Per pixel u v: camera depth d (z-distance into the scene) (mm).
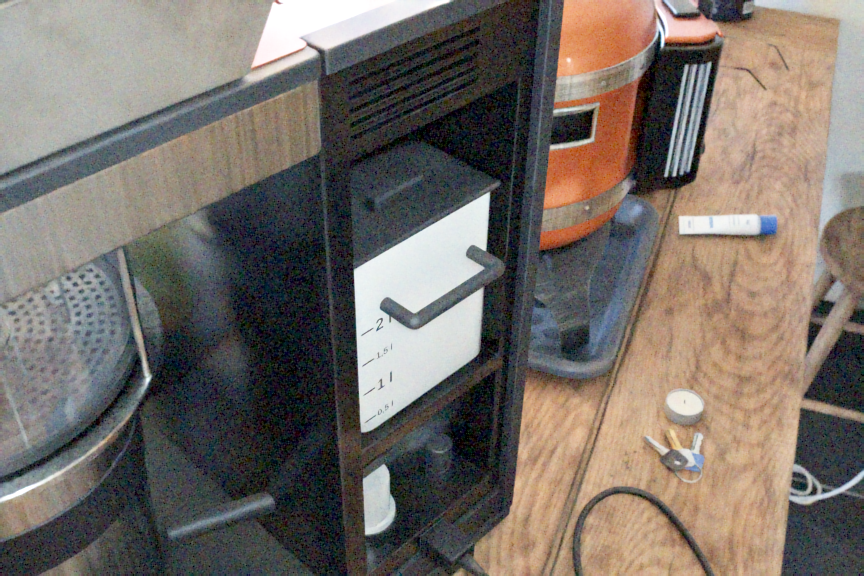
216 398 771
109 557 670
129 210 435
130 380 612
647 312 1134
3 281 404
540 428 990
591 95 902
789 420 1002
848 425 2054
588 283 1070
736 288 1171
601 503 917
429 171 668
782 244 1242
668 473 946
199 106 432
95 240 428
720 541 884
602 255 1214
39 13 363
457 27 546
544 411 1009
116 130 412
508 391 792
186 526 758
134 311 582
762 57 1665
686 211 1296
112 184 422
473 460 849
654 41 943
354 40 482
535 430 988
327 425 651
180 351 781
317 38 482
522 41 596
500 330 741
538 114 634
